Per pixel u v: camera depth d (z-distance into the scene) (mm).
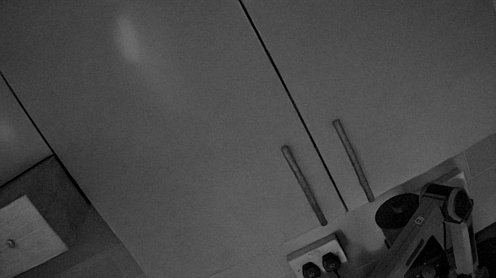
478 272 910
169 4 663
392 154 782
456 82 739
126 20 668
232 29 684
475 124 772
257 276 1248
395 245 792
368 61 716
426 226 788
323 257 1185
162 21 672
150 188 776
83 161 749
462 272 925
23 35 662
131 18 667
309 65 713
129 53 687
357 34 699
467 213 830
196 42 688
